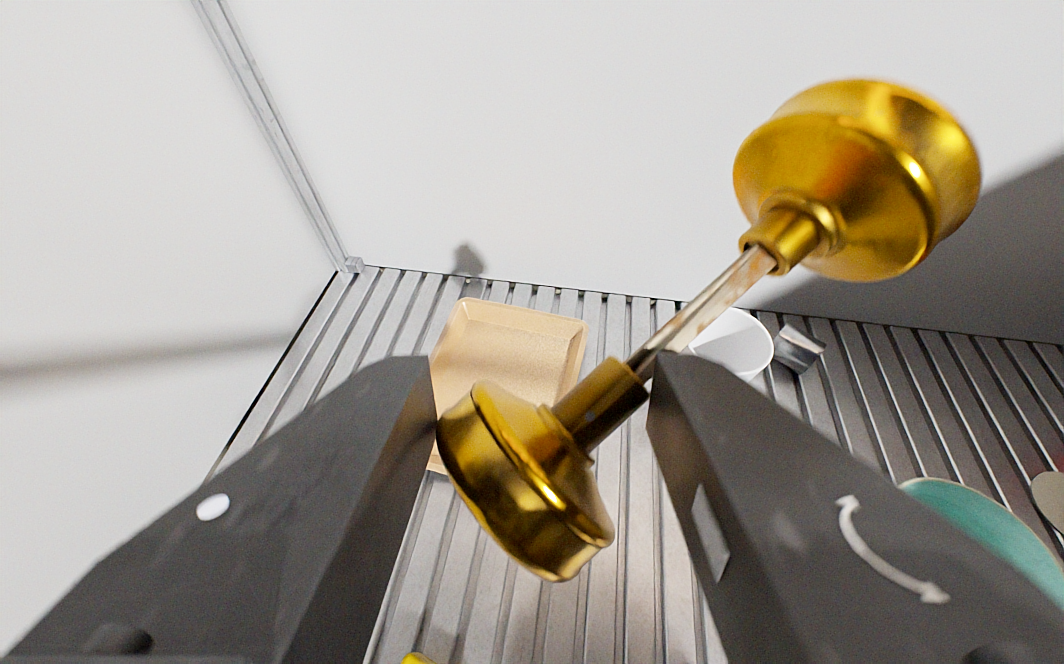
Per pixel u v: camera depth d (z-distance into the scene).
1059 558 0.368
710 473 0.072
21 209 0.259
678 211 0.448
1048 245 0.408
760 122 0.363
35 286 0.271
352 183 0.493
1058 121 0.326
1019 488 0.405
